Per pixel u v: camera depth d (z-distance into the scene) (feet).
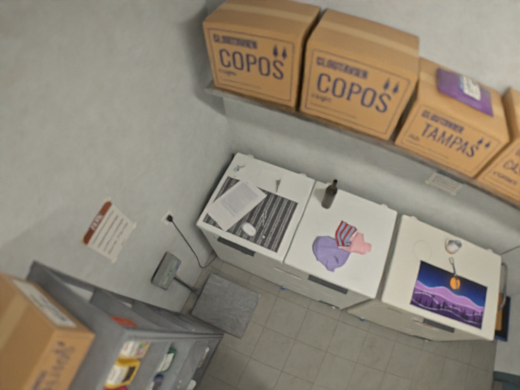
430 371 6.863
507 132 2.590
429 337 6.623
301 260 5.619
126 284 4.740
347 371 7.120
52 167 2.532
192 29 3.828
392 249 5.852
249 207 6.155
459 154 3.029
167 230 5.607
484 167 3.008
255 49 3.139
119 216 3.971
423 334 6.552
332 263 5.524
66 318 2.147
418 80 2.883
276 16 3.000
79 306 2.386
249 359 7.411
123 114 3.299
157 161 4.437
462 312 4.907
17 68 1.770
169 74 3.831
